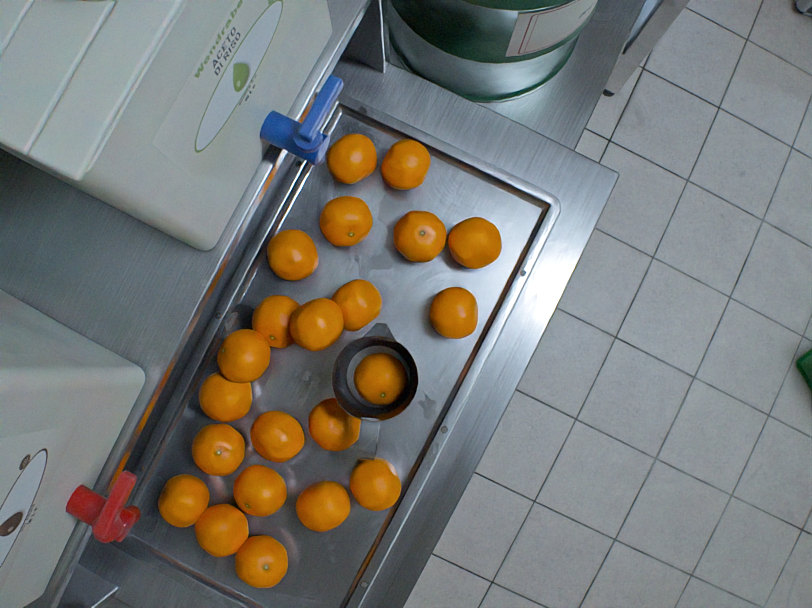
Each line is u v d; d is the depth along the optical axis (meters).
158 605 0.866
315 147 0.579
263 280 0.889
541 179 0.903
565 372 1.638
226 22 0.433
